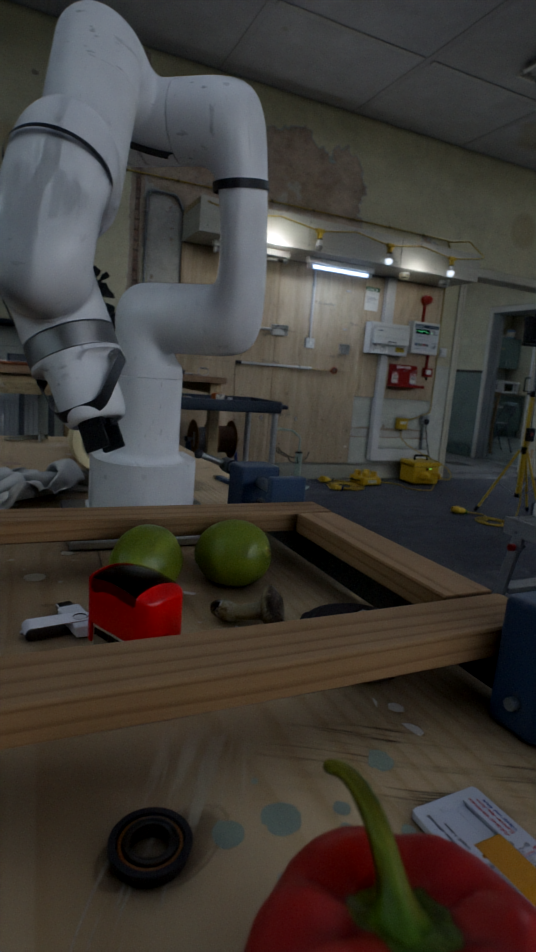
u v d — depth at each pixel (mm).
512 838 242
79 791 255
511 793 275
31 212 392
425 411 5613
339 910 144
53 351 435
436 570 429
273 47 3869
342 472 5314
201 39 3842
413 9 3374
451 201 5288
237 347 616
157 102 534
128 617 326
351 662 290
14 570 512
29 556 551
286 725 316
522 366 11723
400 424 5437
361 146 4806
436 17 3431
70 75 452
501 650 329
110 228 4105
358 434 5332
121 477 625
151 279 4292
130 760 278
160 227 4249
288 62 4038
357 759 292
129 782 263
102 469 637
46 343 436
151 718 248
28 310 414
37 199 393
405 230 5119
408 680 375
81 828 235
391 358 5307
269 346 4774
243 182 540
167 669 259
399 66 3979
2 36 3629
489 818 252
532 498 5080
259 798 259
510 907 141
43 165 396
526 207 5676
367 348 5099
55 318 432
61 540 486
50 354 436
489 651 333
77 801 249
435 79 4111
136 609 321
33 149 396
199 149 546
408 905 140
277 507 594
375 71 4066
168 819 235
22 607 438
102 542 585
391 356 5303
